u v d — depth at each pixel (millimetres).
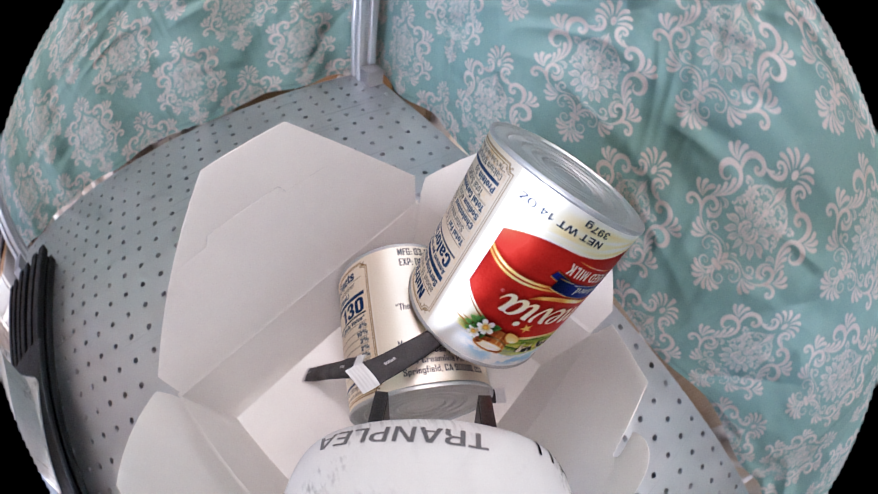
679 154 202
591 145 280
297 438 207
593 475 93
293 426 211
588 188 143
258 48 380
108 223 276
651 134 222
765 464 176
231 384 186
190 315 138
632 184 256
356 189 197
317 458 66
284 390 224
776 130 121
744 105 137
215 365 167
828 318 117
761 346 186
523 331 142
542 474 63
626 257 284
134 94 287
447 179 230
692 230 213
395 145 396
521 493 56
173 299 126
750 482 480
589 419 130
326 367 186
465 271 138
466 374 160
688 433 234
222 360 171
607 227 110
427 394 163
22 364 99
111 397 178
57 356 169
